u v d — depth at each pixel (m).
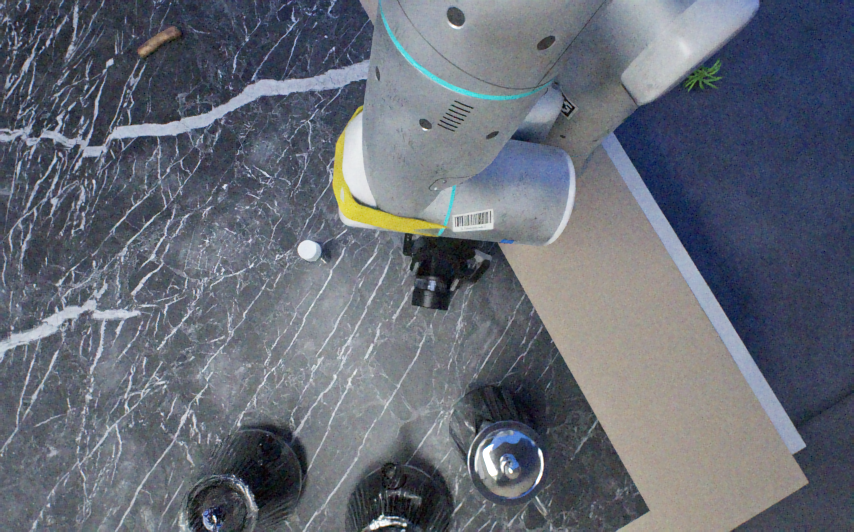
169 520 0.703
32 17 0.800
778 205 1.579
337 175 0.353
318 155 0.772
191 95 0.784
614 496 0.710
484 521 0.705
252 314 0.741
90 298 0.743
